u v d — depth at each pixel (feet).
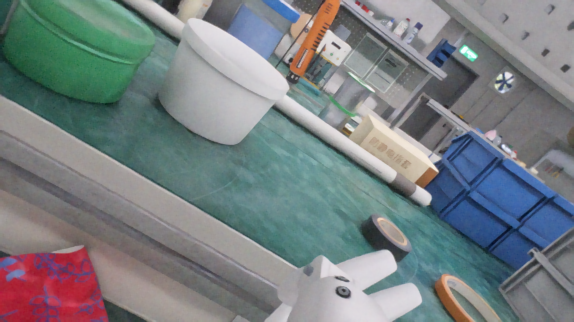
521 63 1.604
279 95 1.187
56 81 0.890
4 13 0.946
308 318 0.286
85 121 0.883
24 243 1.737
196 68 1.092
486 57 23.142
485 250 2.233
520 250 2.227
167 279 1.794
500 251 2.233
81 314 1.720
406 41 10.727
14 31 0.877
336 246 1.140
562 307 1.527
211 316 1.869
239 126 1.196
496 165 2.051
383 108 24.420
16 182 0.858
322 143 1.959
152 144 0.974
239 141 1.284
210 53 1.056
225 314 1.862
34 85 0.877
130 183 0.860
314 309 0.287
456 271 1.625
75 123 0.855
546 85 1.671
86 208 0.909
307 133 1.938
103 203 0.873
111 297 1.840
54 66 0.873
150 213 0.888
